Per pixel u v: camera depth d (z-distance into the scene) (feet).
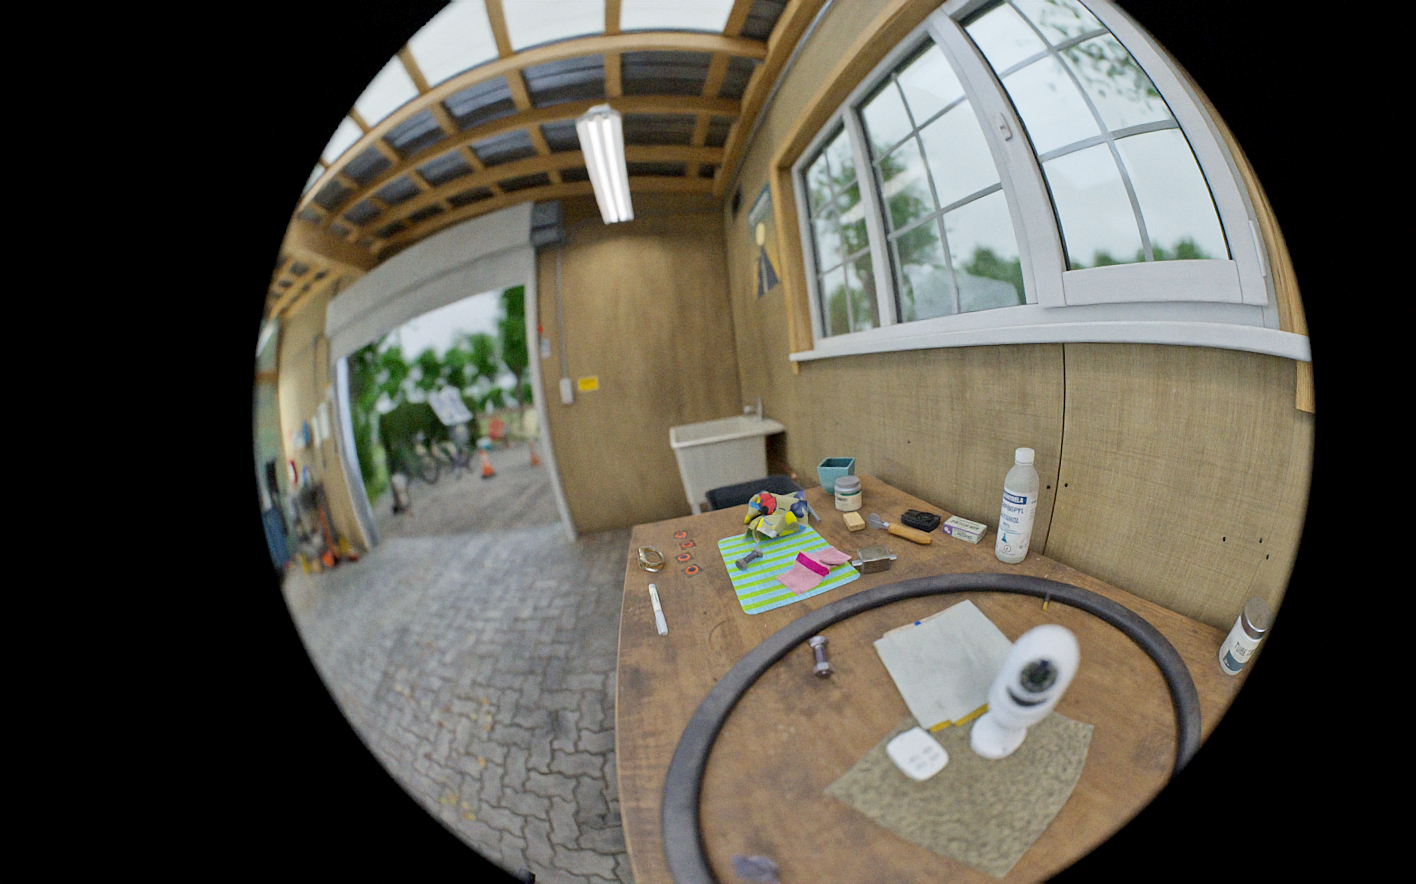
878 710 0.829
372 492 9.179
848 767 0.608
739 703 0.930
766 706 0.913
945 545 1.832
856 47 1.752
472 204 4.976
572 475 7.473
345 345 3.205
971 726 0.634
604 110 2.834
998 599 1.237
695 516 2.733
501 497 10.687
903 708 0.812
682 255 7.818
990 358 1.820
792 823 0.408
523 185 5.525
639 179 6.844
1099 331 1.008
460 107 1.740
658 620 1.383
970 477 2.123
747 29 2.578
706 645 1.262
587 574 5.836
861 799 0.467
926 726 0.694
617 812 1.157
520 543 6.933
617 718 0.787
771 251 5.077
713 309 8.320
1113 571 1.012
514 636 3.533
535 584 5.201
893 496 2.699
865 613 1.391
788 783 0.568
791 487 4.900
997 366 1.778
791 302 4.618
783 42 2.574
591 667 3.328
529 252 6.041
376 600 2.359
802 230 4.425
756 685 1.022
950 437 2.280
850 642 1.216
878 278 3.095
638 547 2.215
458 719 1.341
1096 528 1.163
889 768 0.568
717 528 2.485
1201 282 0.469
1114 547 1.032
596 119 2.962
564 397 7.034
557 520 8.617
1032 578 1.213
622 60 2.745
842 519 2.428
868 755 0.637
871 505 2.595
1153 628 0.508
